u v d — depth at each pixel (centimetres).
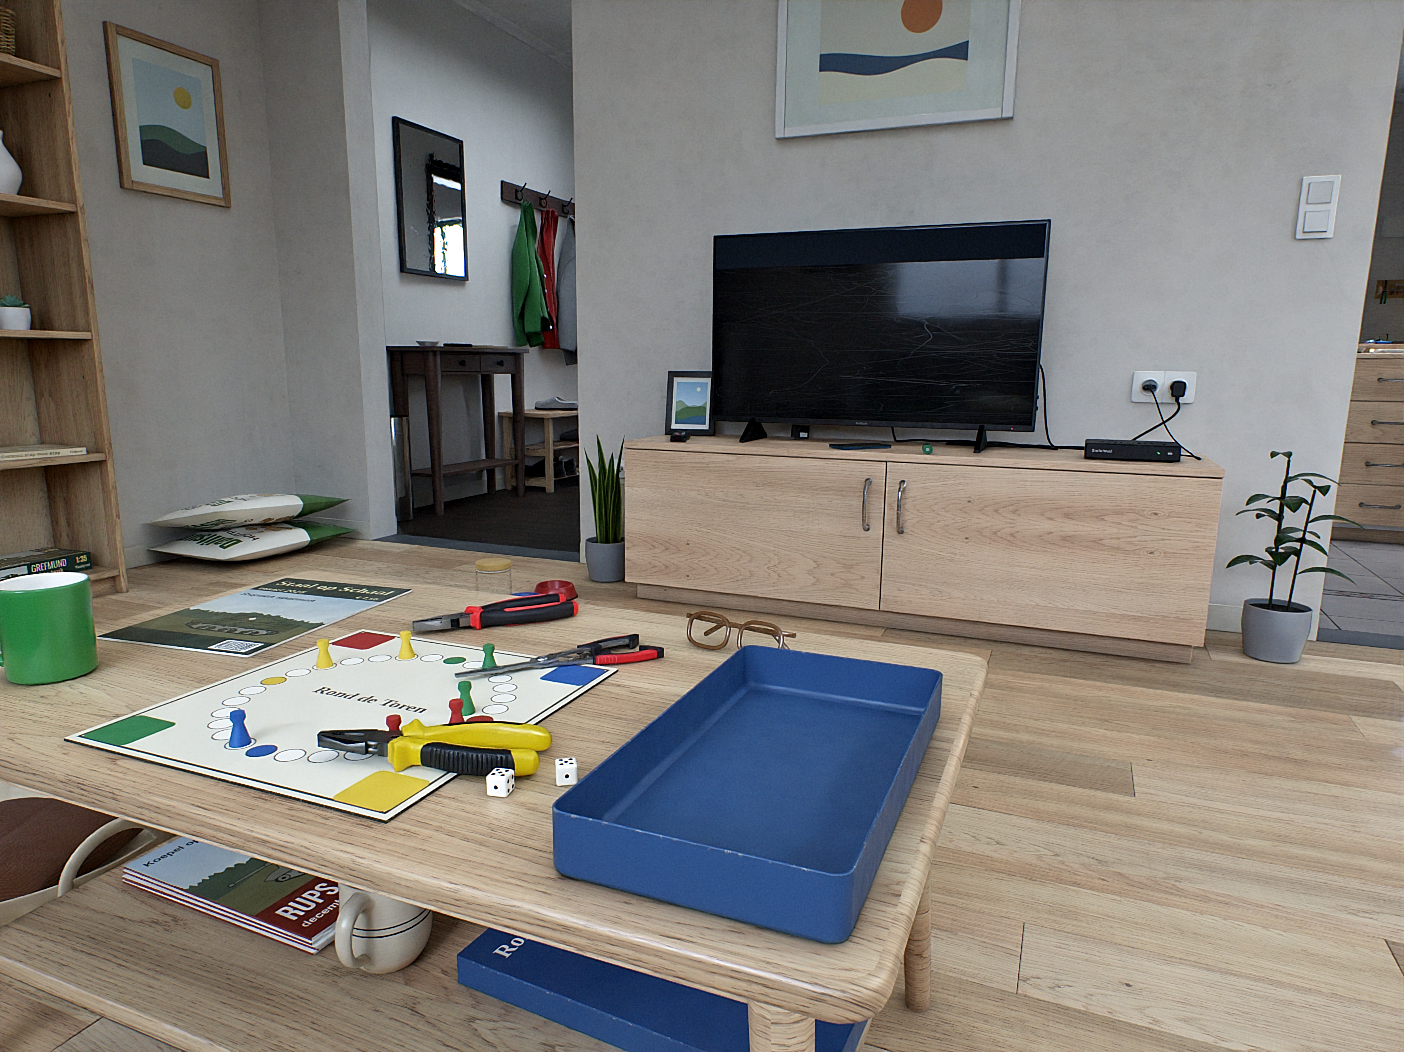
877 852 54.9
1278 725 187.0
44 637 86.0
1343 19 220.8
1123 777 162.7
